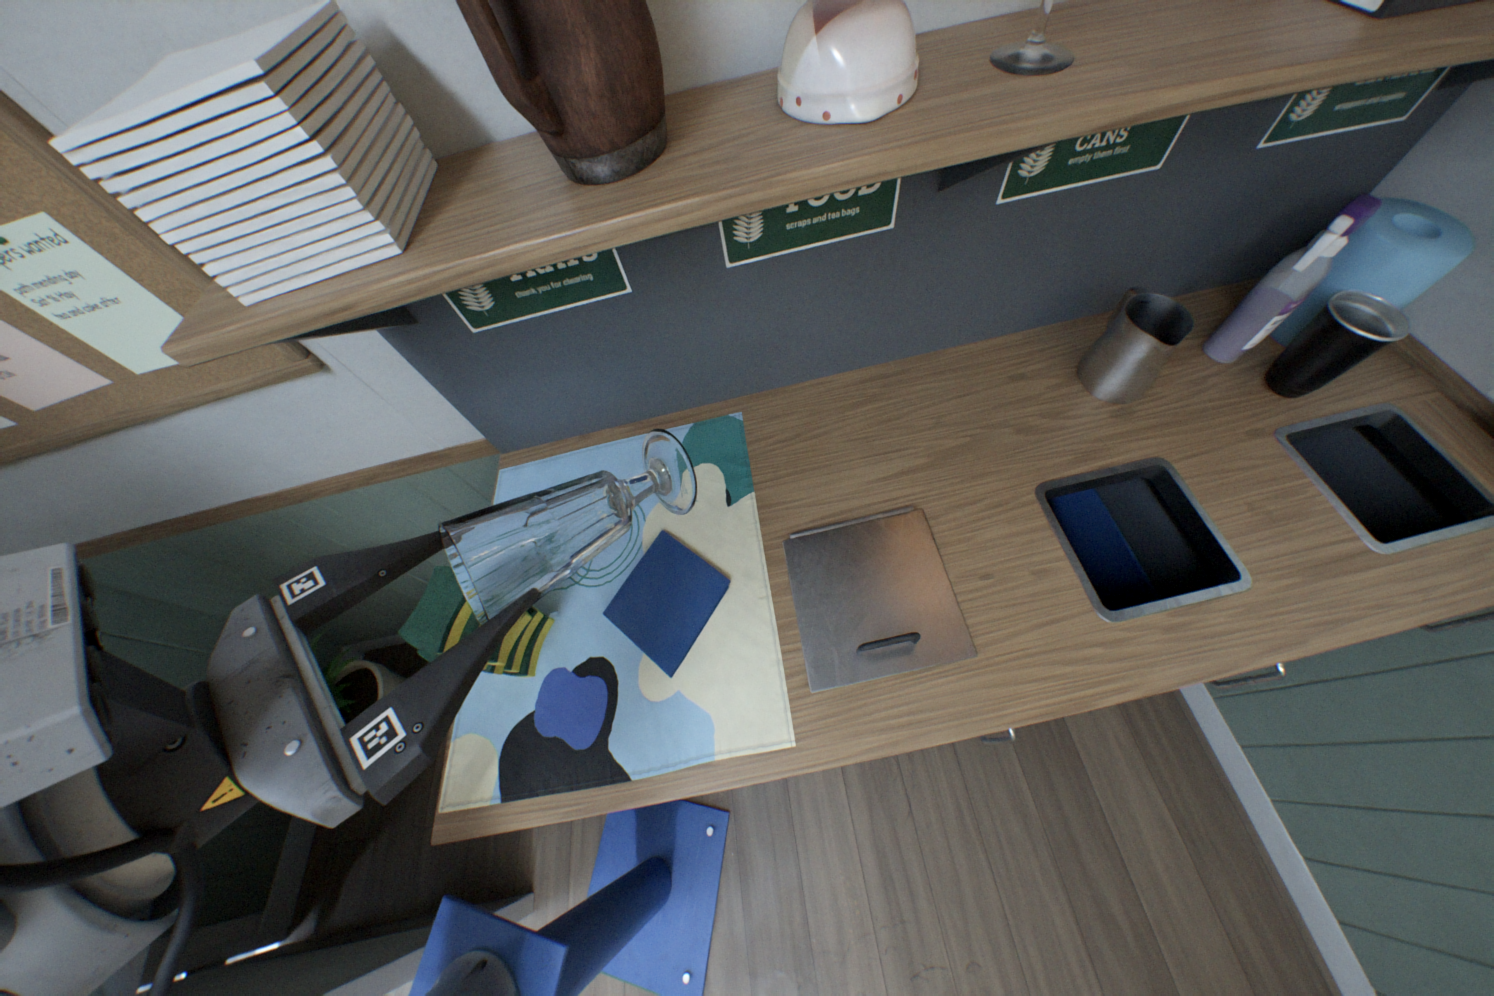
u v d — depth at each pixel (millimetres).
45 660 124
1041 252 684
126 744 154
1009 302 759
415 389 731
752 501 725
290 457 803
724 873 1200
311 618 238
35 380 574
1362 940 865
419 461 866
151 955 979
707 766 548
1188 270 763
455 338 633
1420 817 749
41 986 131
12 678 118
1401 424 635
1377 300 581
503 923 592
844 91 353
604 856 1247
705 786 538
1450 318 628
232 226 324
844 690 569
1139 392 691
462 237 368
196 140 279
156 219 308
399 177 389
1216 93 336
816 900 1144
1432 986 752
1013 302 760
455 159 459
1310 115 563
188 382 627
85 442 688
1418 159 629
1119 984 985
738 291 653
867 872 1158
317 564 255
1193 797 1129
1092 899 1065
